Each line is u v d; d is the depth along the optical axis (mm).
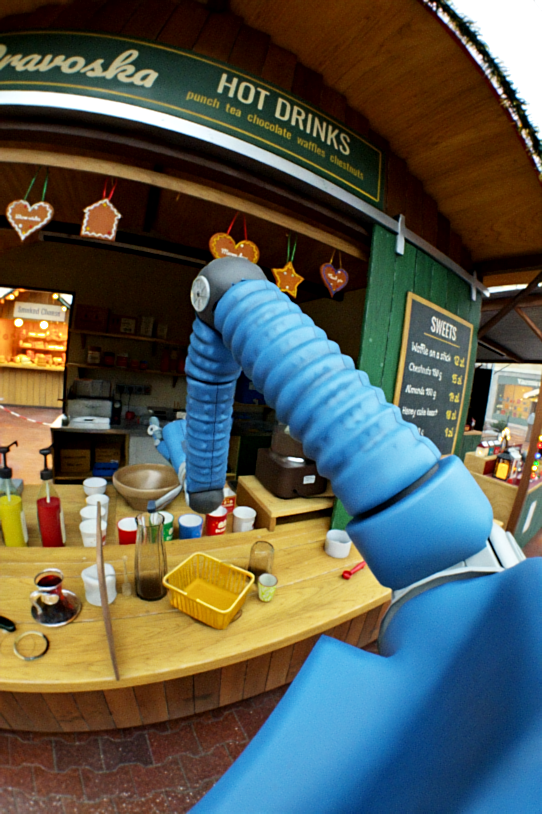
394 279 939
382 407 248
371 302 899
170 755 649
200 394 443
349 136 790
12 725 471
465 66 486
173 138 552
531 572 101
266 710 942
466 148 773
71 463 2050
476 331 1278
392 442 225
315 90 724
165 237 2540
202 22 498
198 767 621
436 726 66
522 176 742
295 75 681
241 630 524
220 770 624
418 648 134
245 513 1018
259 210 769
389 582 214
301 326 294
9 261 1890
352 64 645
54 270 2111
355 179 827
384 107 770
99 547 347
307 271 2228
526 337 2979
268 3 477
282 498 1054
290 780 66
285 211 1621
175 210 2043
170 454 679
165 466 1208
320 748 83
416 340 1021
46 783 313
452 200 1034
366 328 903
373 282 892
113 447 2396
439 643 127
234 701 957
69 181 1371
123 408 2597
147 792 456
